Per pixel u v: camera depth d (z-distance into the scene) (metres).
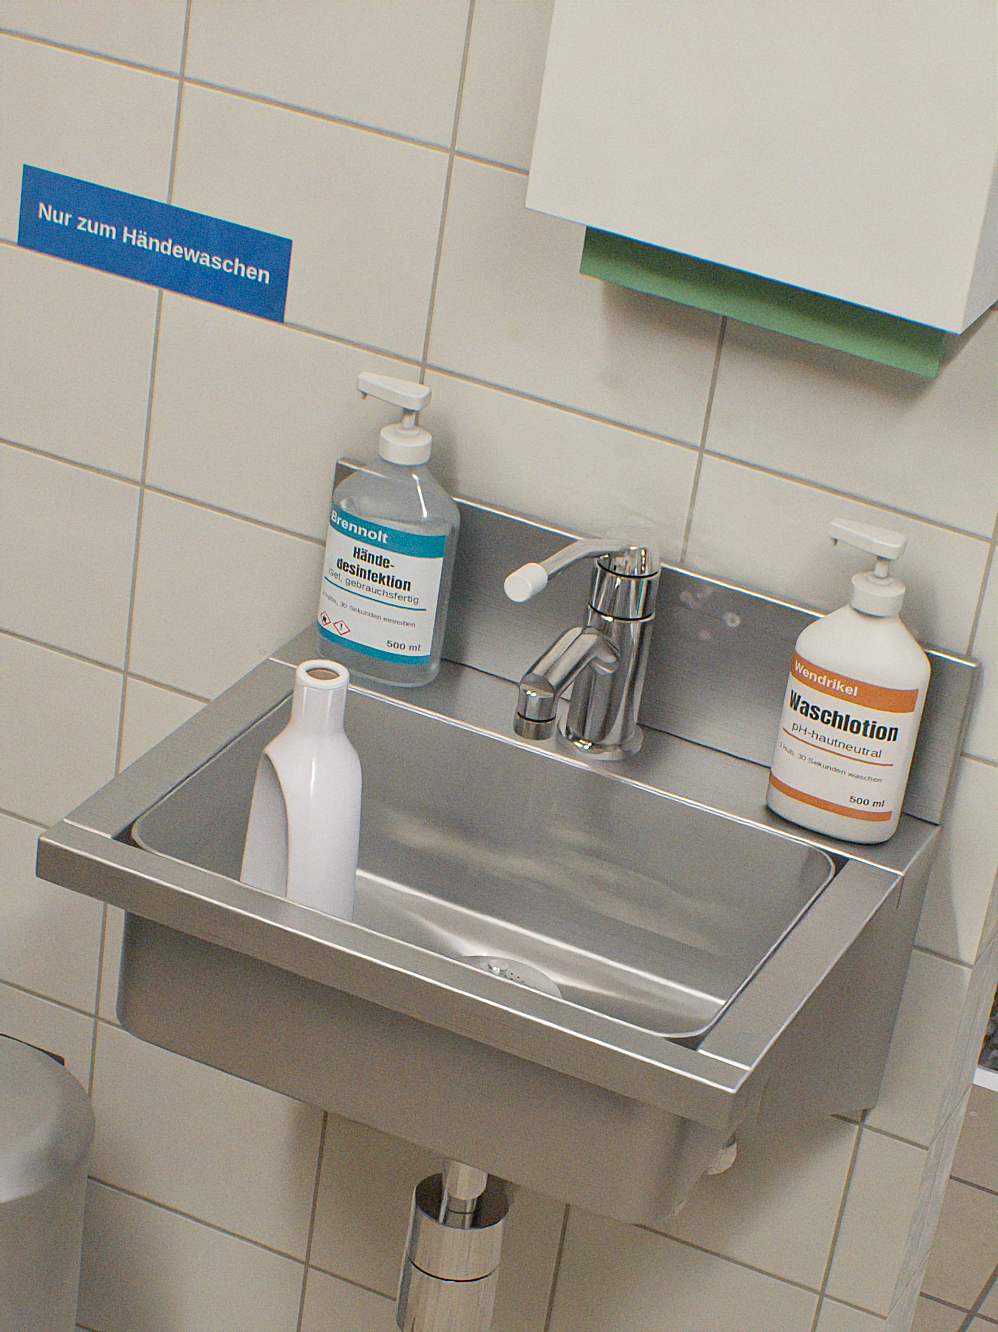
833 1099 2.231
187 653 2.452
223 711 2.247
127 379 2.369
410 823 2.326
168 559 2.423
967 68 1.902
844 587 2.211
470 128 2.175
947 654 2.191
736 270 2.073
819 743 2.184
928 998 2.323
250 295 2.297
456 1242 2.324
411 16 2.156
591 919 2.299
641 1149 2.036
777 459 2.190
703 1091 1.961
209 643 2.440
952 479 2.146
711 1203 2.475
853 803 2.194
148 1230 2.718
